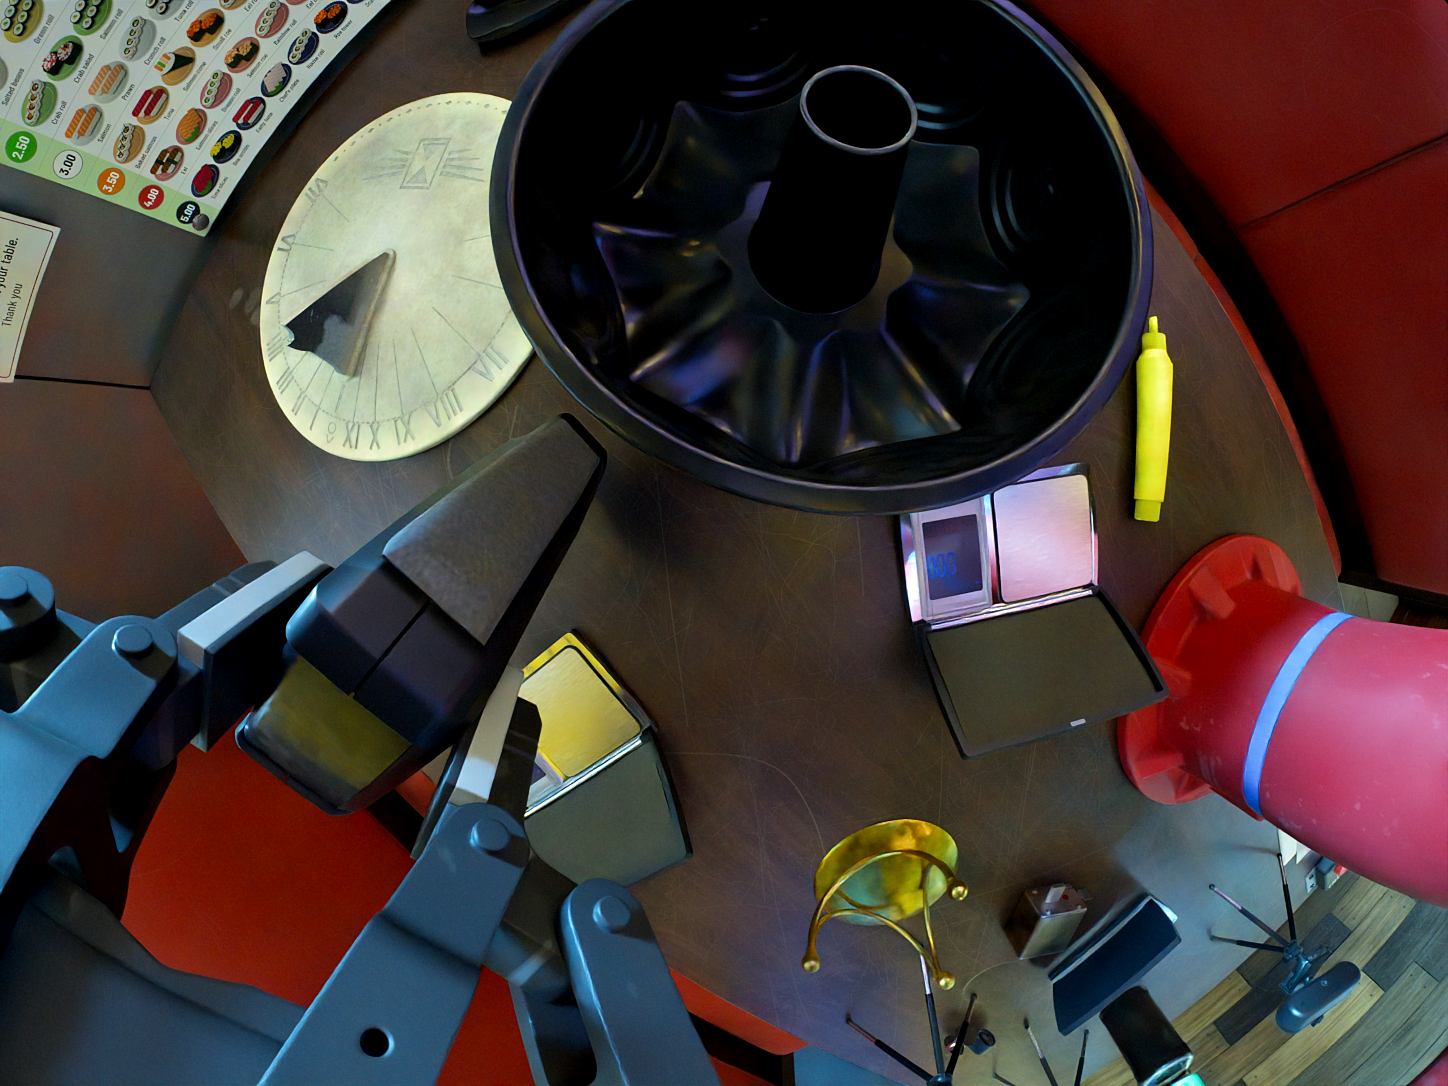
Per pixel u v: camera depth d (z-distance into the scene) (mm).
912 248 210
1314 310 298
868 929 292
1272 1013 547
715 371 232
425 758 68
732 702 266
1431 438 217
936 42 140
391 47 202
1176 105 278
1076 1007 238
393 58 204
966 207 204
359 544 266
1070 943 290
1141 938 241
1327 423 396
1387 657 104
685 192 218
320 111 213
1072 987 264
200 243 230
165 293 230
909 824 272
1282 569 215
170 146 149
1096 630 213
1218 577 222
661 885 294
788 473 152
